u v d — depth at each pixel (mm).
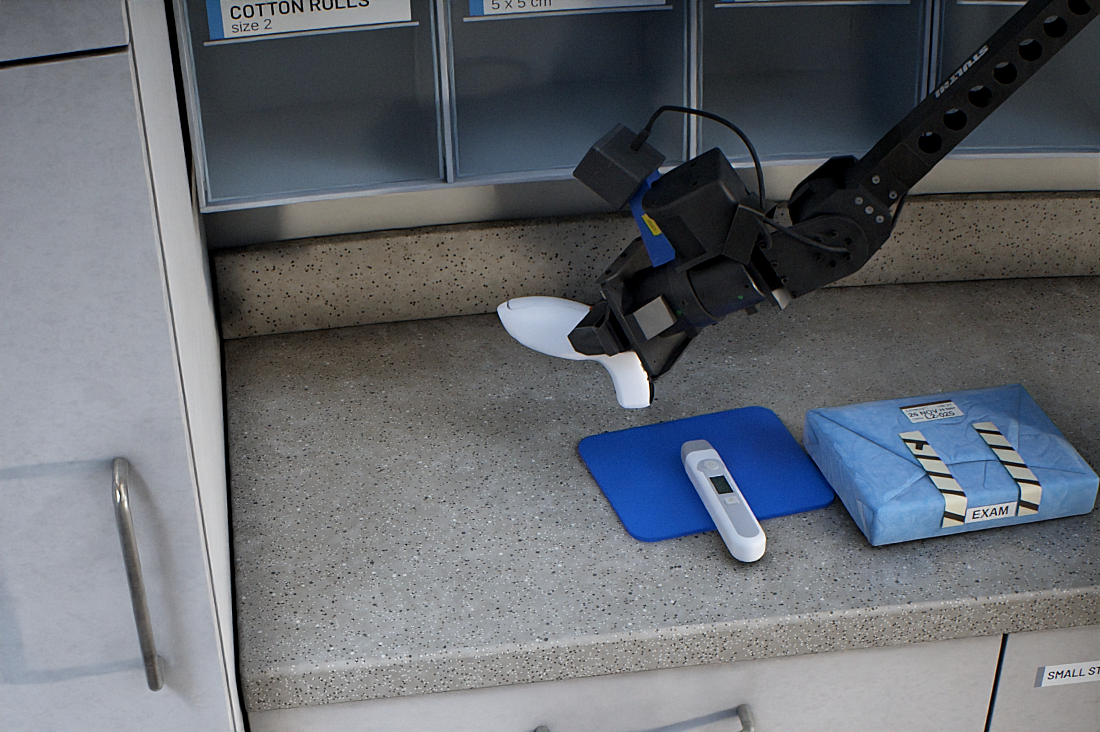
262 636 1409
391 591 1436
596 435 1562
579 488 1515
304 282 1695
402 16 1353
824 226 1307
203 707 1289
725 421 1564
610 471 1522
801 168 1659
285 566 1469
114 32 960
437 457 1562
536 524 1483
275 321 1721
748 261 1338
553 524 1482
